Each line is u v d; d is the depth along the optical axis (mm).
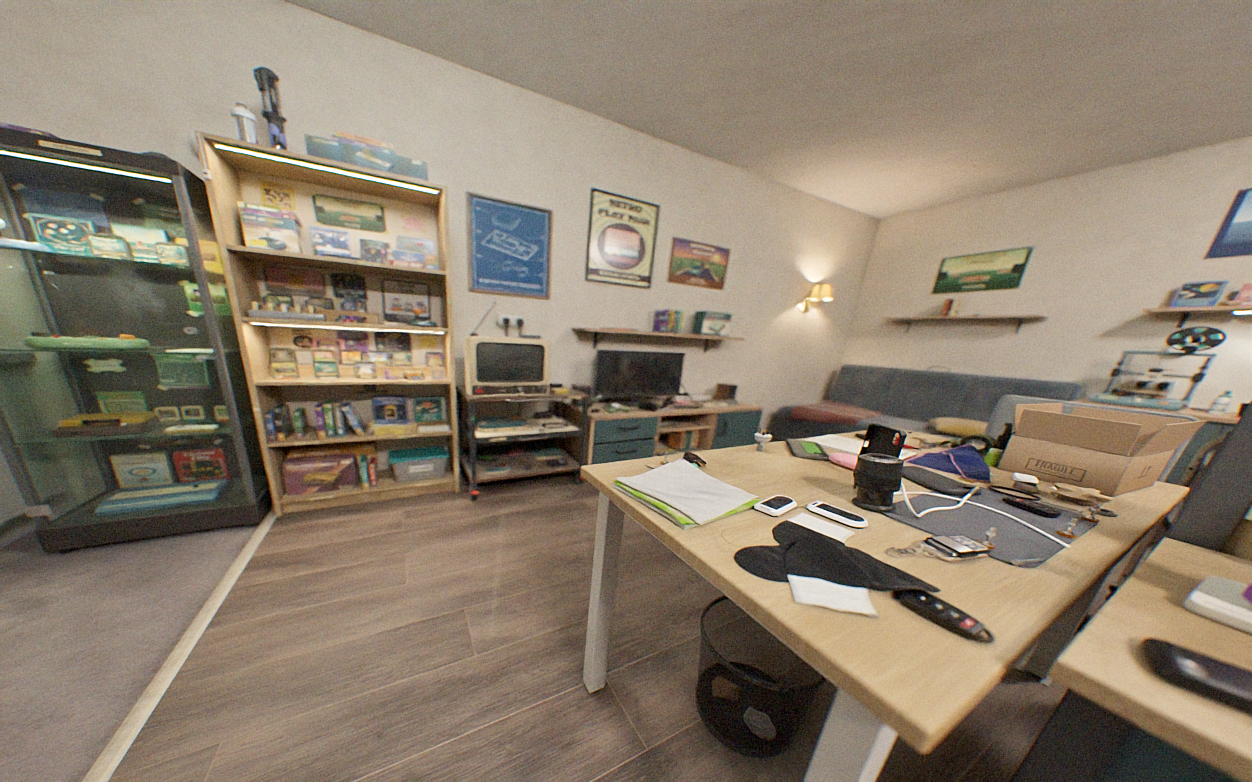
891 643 330
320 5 1378
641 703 861
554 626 1075
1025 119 1811
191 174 1193
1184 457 1775
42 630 969
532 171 1910
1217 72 1462
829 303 3310
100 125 1266
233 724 770
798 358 3347
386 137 1611
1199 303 1957
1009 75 1536
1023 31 1327
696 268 2548
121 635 967
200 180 1248
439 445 2088
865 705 290
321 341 1679
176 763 698
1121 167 2172
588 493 1999
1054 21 1281
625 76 1664
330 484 1692
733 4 1283
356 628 1030
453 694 858
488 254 1932
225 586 1160
